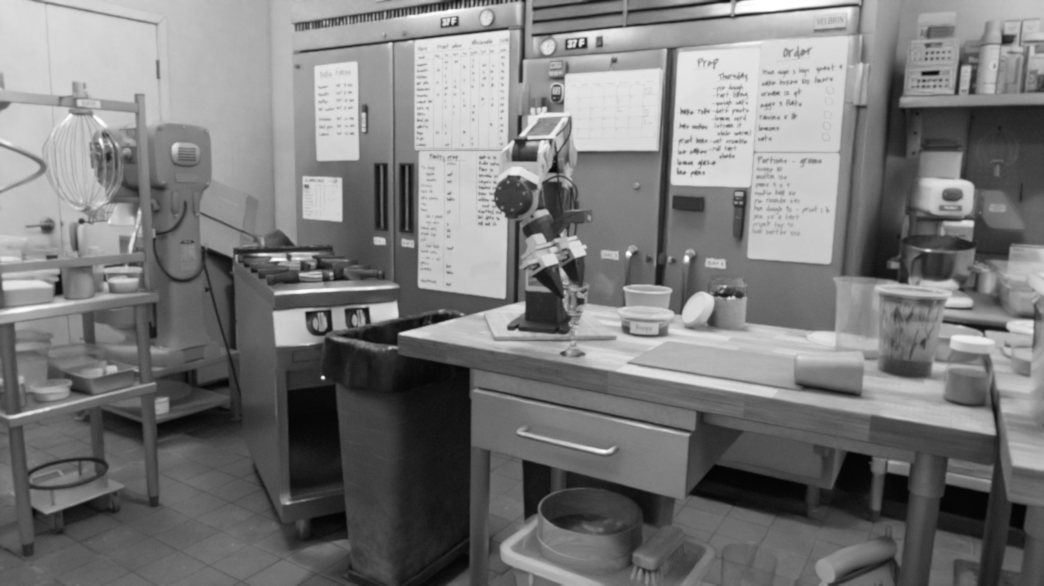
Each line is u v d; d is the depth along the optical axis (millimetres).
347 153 3479
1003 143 2838
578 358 1302
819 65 2297
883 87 2671
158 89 4361
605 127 2692
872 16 2257
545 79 2831
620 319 1682
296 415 3082
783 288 2447
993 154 2860
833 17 2294
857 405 1054
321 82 3514
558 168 1405
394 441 1855
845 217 2317
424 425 1940
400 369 1785
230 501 2648
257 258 2722
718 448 1334
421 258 3314
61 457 3010
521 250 2988
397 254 3393
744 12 2433
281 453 2266
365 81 3367
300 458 2622
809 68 2314
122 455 3048
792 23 2366
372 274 2446
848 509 2692
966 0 2862
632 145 2644
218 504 2621
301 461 2595
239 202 4123
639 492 1896
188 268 3217
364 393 1869
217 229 3884
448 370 1950
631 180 2692
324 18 3452
